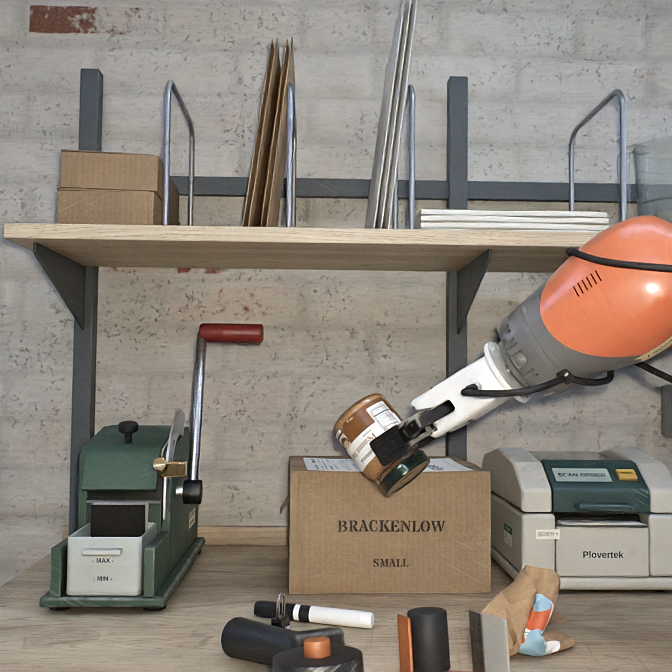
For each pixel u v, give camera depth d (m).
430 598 1.022
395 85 1.130
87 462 1.026
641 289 0.769
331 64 1.398
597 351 0.809
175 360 1.364
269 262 1.256
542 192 1.361
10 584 1.069
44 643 0.836
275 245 1.093
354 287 1.382
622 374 1.391
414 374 1.379
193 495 1.072
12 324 1.364
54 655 0.800
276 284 1.380
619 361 0.821
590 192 1.363
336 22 1.401
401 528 1.050
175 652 0.813
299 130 1.392
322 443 1.368
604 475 1.080
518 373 0.862
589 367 0.826
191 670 0.764
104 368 1.364
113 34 1.391
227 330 1.163
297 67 1.394
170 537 1.046
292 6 1.407
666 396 1.356
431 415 0.867
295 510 1.041
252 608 0.970
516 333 0.847
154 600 0.938
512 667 0.780
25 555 1.343
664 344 0.807
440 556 1.051
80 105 1.338
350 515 1.049
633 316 0.776
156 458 0.968
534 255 1.157
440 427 0.881
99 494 1.053
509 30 1.412
